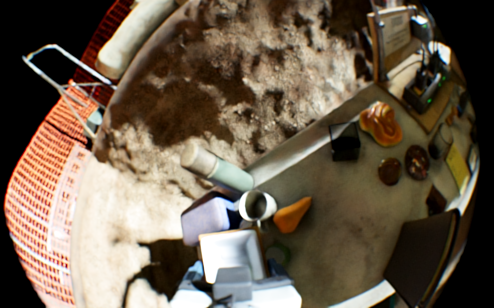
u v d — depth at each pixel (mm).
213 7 492
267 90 877
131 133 934
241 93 905
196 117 1002
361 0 357
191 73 750
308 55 753
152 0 462
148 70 672
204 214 468
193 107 929
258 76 828
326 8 507
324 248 306
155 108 877
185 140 1105
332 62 763
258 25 606
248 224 437
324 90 862
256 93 896
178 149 1139
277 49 721
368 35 566
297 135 490
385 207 243
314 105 910
